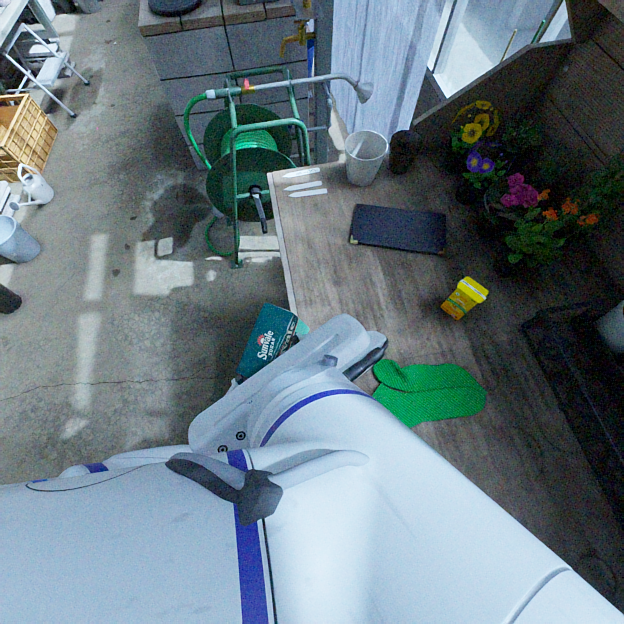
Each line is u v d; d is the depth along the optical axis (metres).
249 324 1.622
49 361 1.578
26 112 2.185
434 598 0.079
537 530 0.568
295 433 0.160
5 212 1.976
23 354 1.599
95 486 0.108
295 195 0.925
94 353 1.587
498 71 0.790
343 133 2.209
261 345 0.355
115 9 3.088
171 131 2.286
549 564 0.087
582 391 0.580
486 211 0.766
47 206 2.021
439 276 0.795
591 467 0.605
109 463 0.519
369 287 0.789
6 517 0.093
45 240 1.905
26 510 0.096
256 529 0.097
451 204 0.891
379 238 0.835
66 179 2.118
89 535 0.090
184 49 1.482
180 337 1.606
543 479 0.601
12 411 1.481
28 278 1.793
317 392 0.187
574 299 0.755
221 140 1.391
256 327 0.359
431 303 0.764
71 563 0.084
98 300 1.715
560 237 0.758
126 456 0.536
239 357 1.550
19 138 2.003
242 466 0.119
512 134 0.842
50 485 0.110
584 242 0.821
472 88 0.819
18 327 1.665
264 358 0.352
